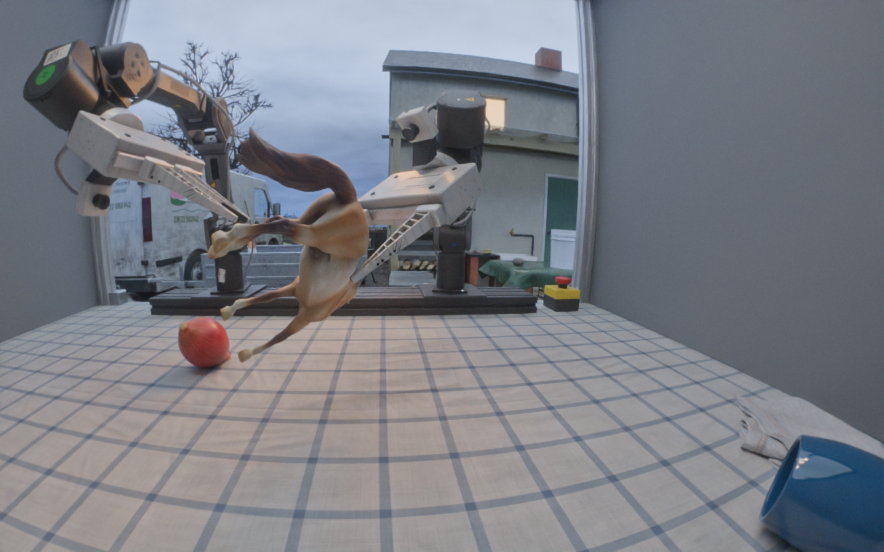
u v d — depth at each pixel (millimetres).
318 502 211
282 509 199
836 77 212
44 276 478
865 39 155
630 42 603
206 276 2755
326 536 182
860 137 205
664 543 164
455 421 332
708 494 198
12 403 218
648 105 594
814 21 211
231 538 165
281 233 200
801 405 272
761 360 380
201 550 149
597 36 719
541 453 278
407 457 273
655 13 503
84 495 155
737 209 421
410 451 281
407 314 718
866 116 189
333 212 229
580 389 398
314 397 364
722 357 456
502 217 5357
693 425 297
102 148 183
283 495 213
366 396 375
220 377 386
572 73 10677
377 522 199
